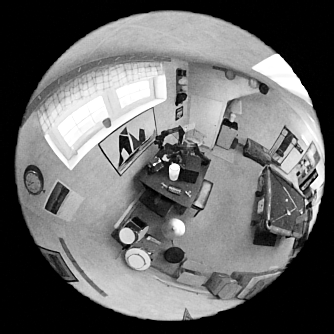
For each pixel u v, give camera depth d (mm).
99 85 495
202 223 1607
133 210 1781
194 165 1032
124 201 1508
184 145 1052
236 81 1071
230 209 1704
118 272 502
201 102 1885
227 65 770
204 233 1479
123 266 684
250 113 1933
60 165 442
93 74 365
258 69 309
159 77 1085
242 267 777
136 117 1043
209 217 1665
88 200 822
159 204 1218
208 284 659
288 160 1667
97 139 782
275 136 1728
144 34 138
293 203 727
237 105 1766
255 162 2427
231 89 1272
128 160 1248
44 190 268
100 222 1072
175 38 225
